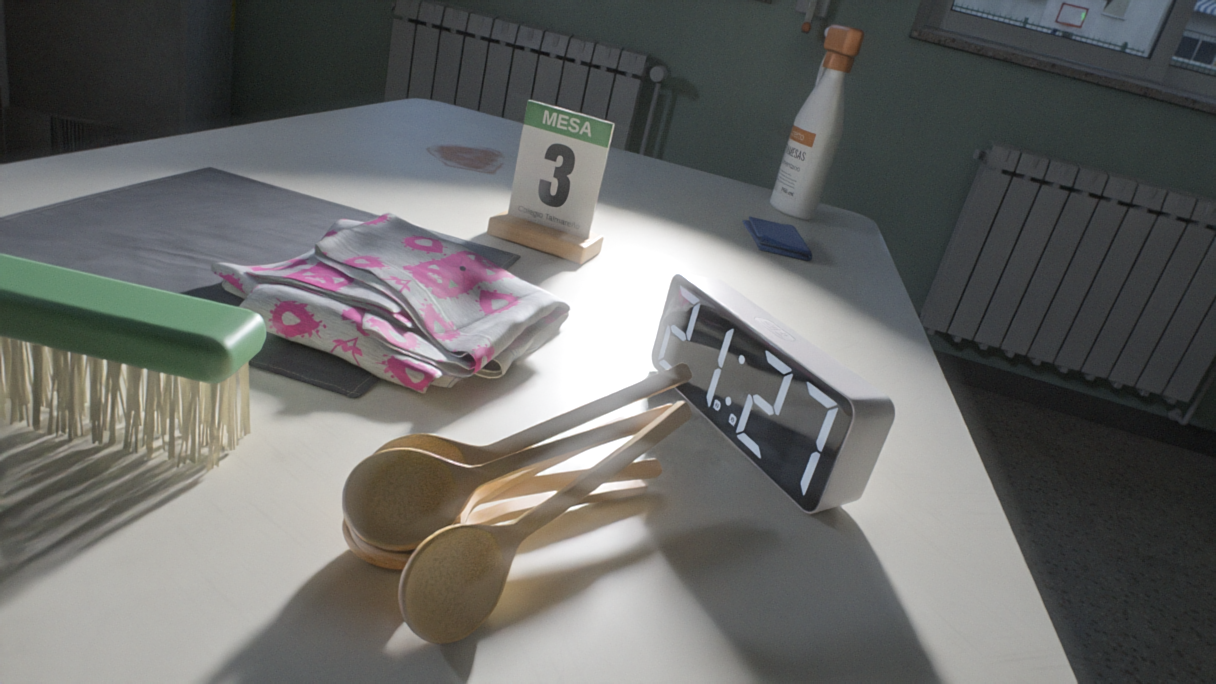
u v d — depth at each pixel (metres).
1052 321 2.295
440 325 0.498
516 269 0.681
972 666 0.345
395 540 0.297
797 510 0.430
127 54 2.127
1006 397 2.510
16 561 0.282
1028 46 2.266
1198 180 2.195
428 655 0.287
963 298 2.330
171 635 0.269
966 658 0.349
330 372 0.452
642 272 0.750
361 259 0.538
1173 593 1.656
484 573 0.309
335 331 0.460
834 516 0.433
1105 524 1.873
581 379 0.517
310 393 0.429
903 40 2.244
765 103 2.388
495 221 0.742
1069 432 2.357
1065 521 1.844
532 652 0.299
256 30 2.672
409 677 0.276
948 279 2.321
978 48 2.178
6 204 0.569
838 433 0.405
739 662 0.317
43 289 0.330
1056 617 1.488
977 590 0.398
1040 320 2.301
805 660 0.326
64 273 0.348
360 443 0.397
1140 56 2.213
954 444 0.552
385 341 0.459
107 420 0.368
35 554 0.287
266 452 0.374
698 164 2.496
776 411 0.446
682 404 0.370
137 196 0.639
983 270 2.290
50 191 0.611
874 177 2.391
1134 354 2.274
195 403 0.341
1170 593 1.653
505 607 0.317
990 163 2.189
